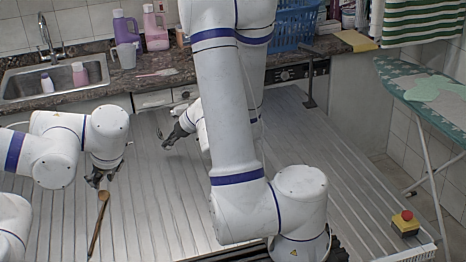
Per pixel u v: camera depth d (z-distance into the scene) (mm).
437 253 2424
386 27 2095
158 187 1832
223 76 1248
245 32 1347
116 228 1638
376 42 2253
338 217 1620
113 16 2803
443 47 2451
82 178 1913
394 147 3142
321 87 2825
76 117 1167
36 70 2667
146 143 2121
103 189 1840
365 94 2931
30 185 1890
